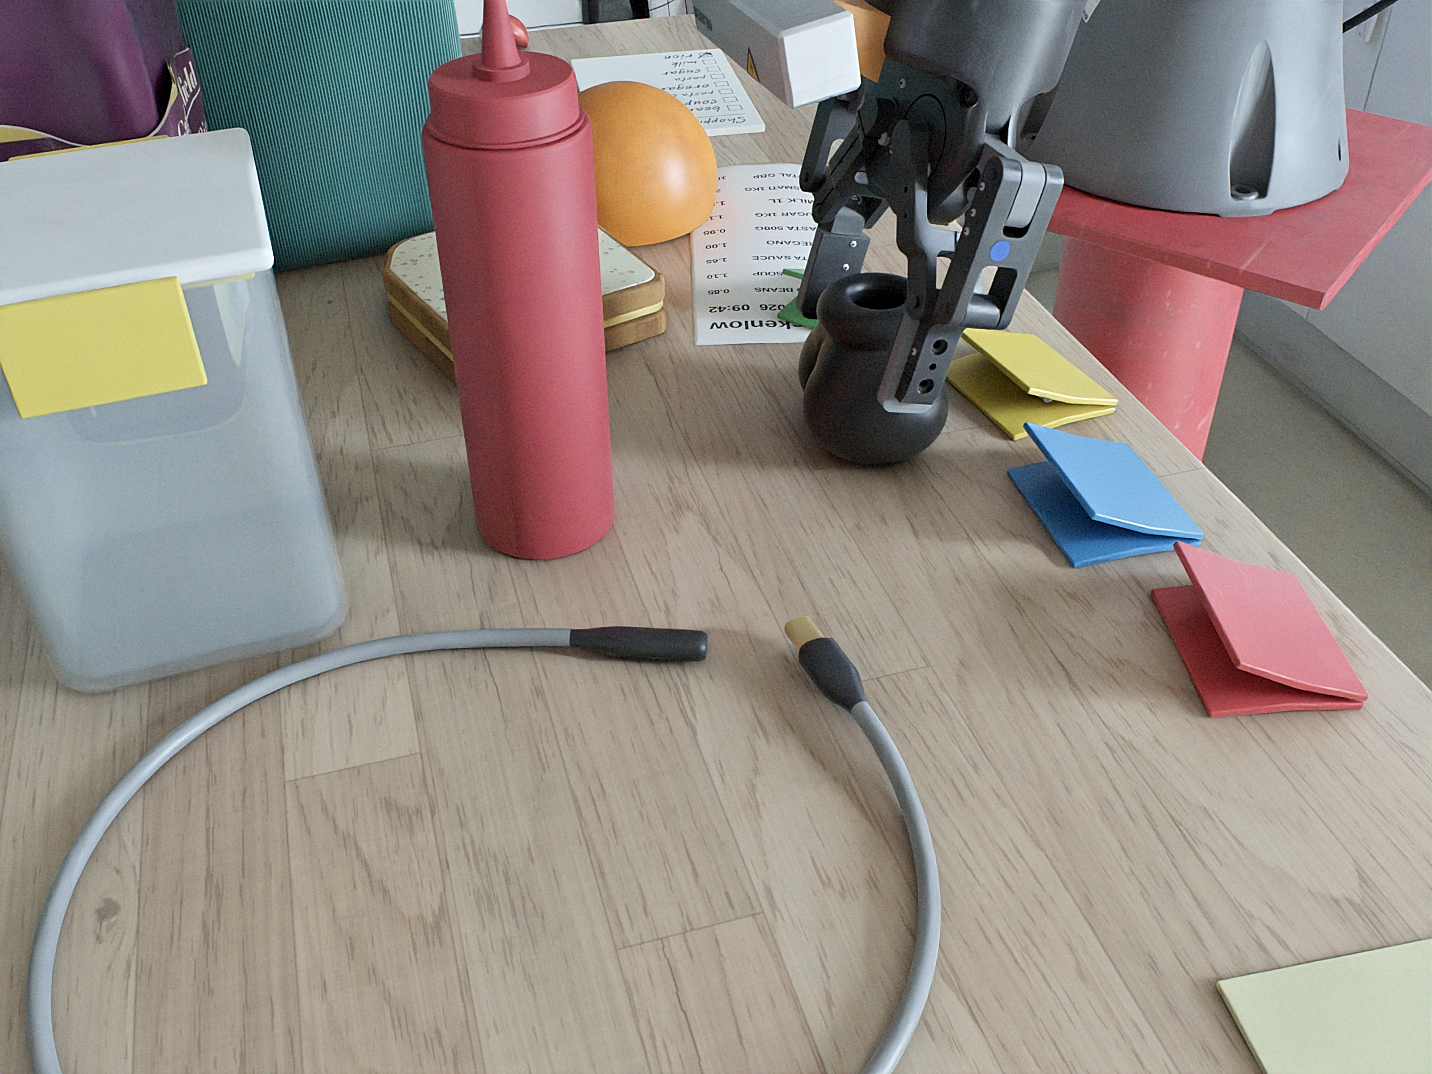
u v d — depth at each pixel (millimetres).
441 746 423
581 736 425
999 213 436
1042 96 969
